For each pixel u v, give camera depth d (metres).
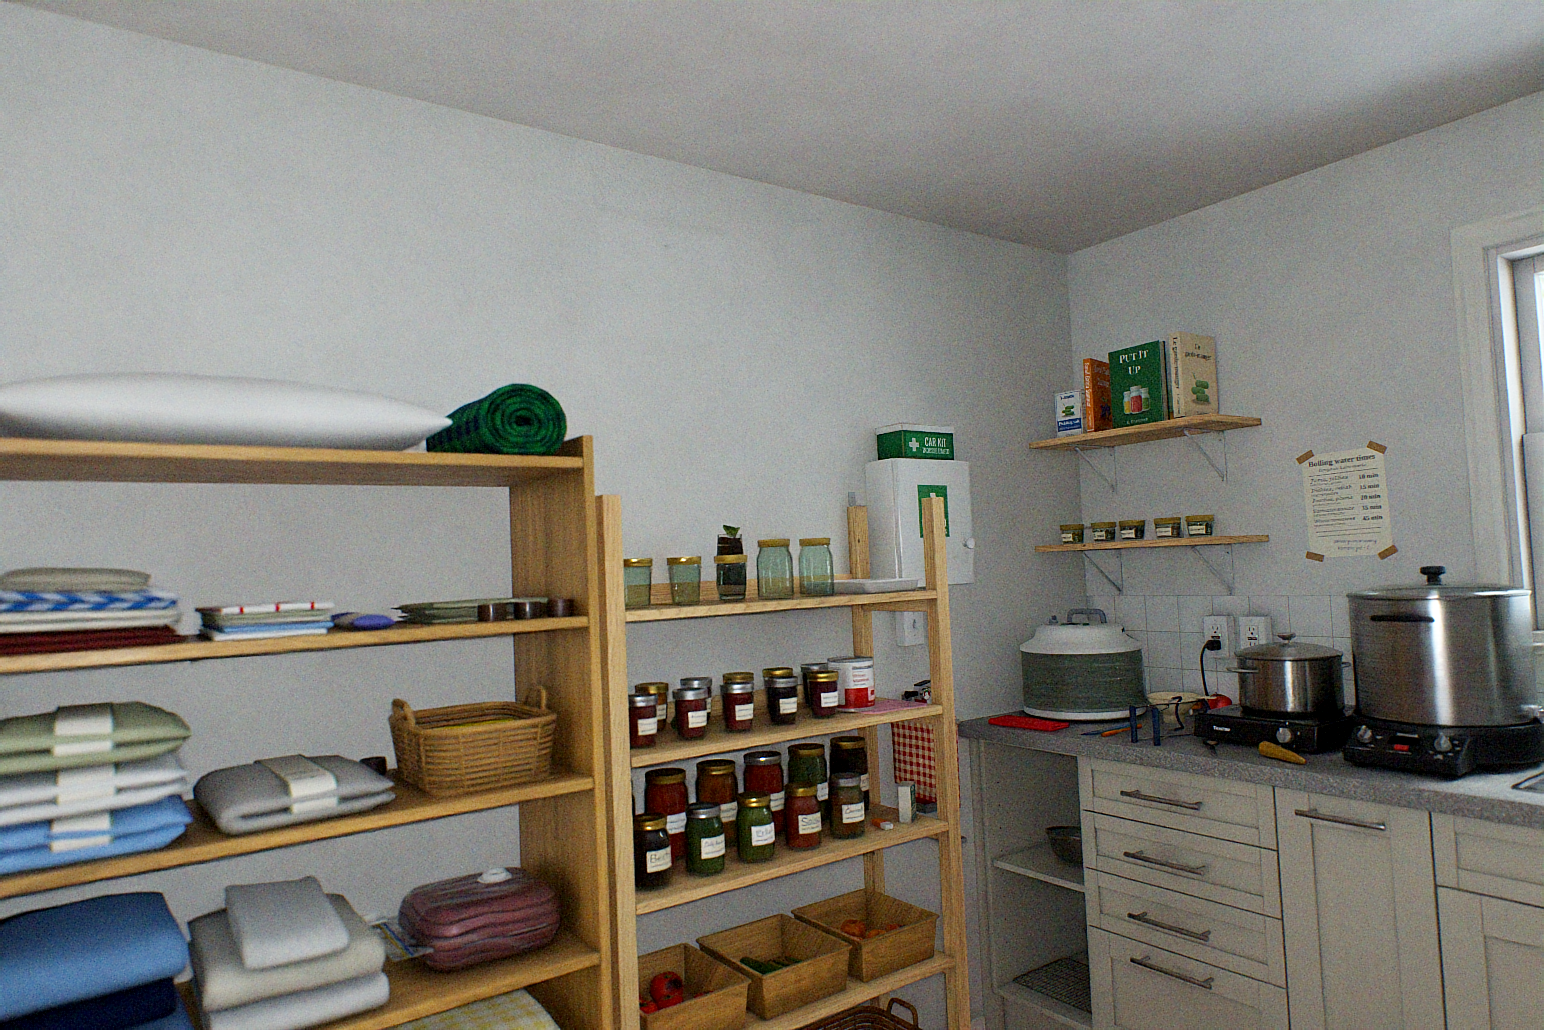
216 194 1.747
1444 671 1.929
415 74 1.871
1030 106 2.116
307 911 1.518
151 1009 1.306
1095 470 2.992
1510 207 2.196
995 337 2.950
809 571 2.476
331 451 1.474
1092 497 3.107
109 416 1.332
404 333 1.925
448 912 1.622
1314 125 2.276
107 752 1.307
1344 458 2.487
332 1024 1.445
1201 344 2.702
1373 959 1.910
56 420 1.302
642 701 1.877
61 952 1.295
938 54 1.881
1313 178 2.545
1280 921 2.049
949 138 2.260
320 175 1.852
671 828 2.050
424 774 1.630
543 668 1.871
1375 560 2.430
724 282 2.381
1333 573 2.511
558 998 1.823
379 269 1.905
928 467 2.573
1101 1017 2.412
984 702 2.818
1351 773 1.934
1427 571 2.063
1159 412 2.703
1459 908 1.783
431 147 1.980
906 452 2.549
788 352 2.483
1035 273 3.081
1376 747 1.964
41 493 1.572
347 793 1.478
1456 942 1.787
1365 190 2.443
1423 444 2.341
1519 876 1.715
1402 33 1.879
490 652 1.983
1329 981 1.977
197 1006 1.497
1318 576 2.542
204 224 1.733
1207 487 2.790
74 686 1.581
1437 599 1.936
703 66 1.888
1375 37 1.889
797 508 2.467
